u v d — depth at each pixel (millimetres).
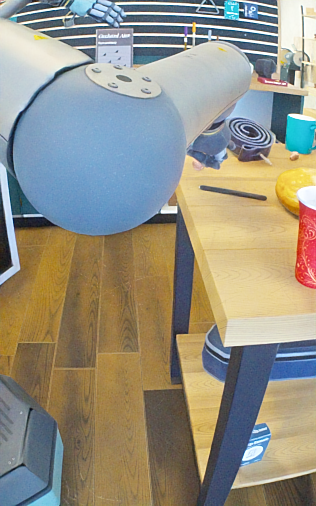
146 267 2037
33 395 1306
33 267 2015
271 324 439
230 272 510
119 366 1450
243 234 601
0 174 1680
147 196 206
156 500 979
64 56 205
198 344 1254
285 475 830
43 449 894
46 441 922
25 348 1508
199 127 283
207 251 554
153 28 2240
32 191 204
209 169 860
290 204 644
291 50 5730
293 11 5237
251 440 807
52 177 191
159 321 1678
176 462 1099
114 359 1480
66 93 185
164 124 198
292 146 1009
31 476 802
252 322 434
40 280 1916
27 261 2063
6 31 221
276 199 726
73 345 1537
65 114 182
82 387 1354
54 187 194
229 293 471
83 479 1031
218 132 596
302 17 4334
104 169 187
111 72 201
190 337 1282
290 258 543
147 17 2197
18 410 943
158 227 2422
